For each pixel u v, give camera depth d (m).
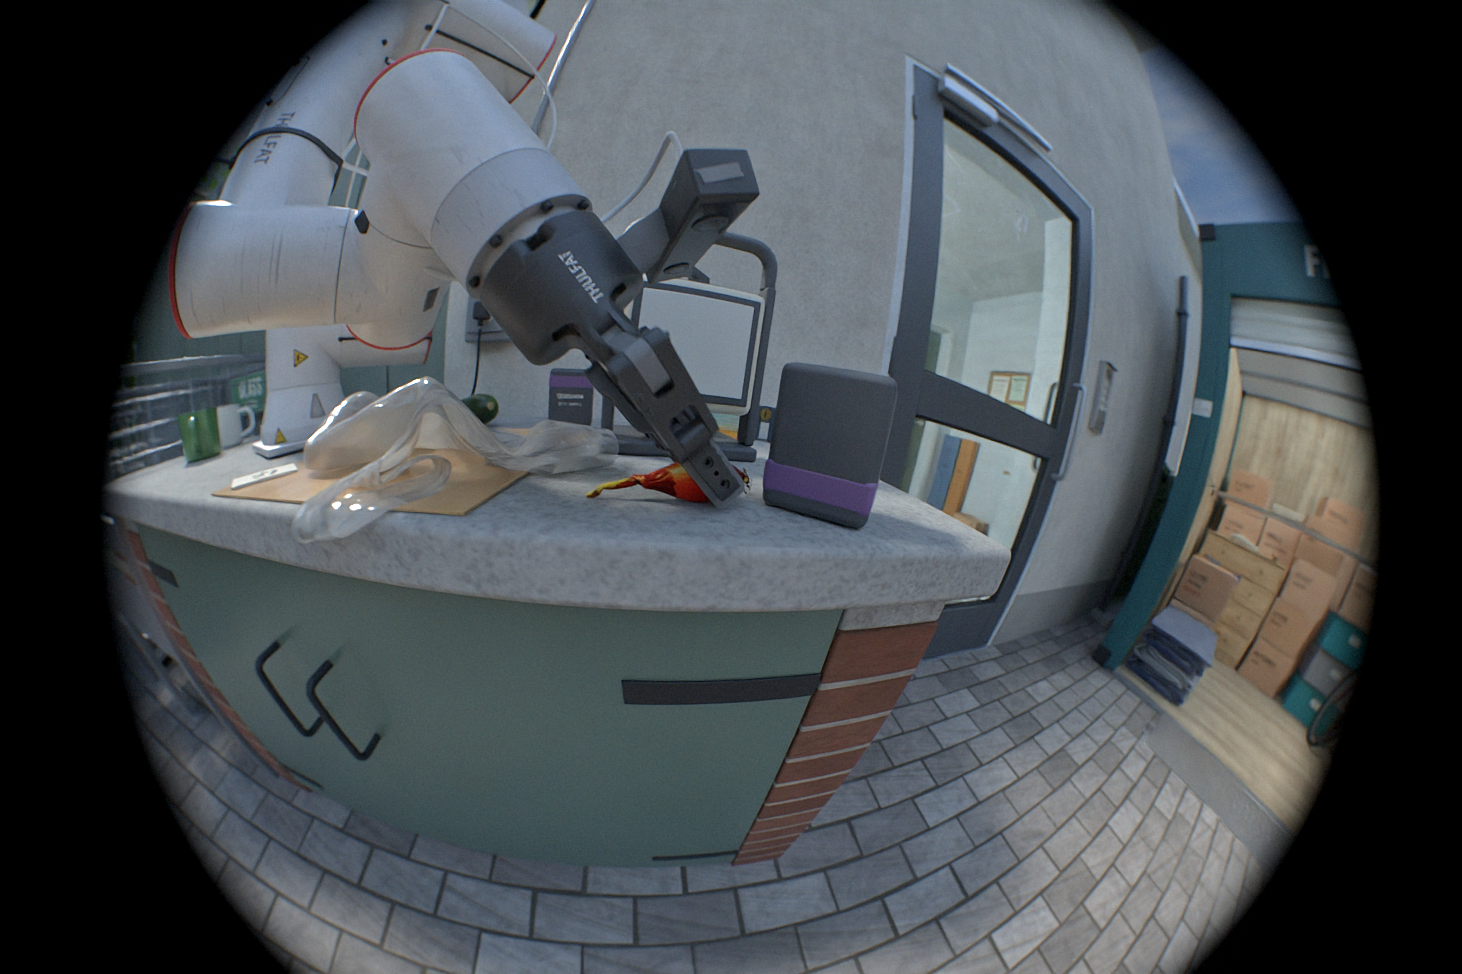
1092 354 0.822
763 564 0.166
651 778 0.281
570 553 0.144
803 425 0.193
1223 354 0.451
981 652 1.258
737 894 0.427
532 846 0.344
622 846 0.364
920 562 0.188
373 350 0.271
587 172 0.432
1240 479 0.947
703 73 0.355
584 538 0.145
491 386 0.569
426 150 0.052
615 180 0.454
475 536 0.132
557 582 0.148
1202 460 0.650
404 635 0.172
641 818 0.322
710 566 0.161
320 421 0.222
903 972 0.243
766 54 0.340
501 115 0.062
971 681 1.082
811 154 0.487
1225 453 1.026
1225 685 0.667
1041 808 0.532
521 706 0.215
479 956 0.179
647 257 0.135
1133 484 1.216
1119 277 0.705
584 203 0.108
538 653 0.198
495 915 0.265
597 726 0.236
